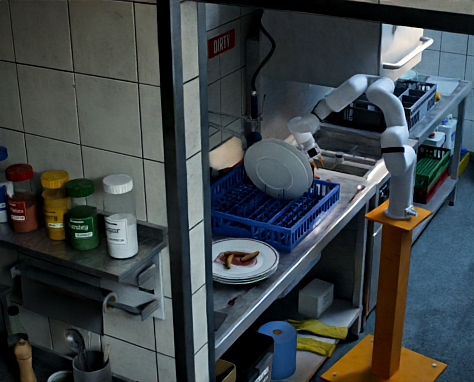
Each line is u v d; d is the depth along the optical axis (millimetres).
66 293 2279
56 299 2303
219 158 3948
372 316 4422
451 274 4806
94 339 2460
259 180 3677
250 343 3472
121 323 2373
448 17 1578
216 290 3045
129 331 2369
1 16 2141
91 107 2110
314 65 3805
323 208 3529
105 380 2352
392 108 3381
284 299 4216
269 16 3819
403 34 3859
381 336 3845
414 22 1615
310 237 3410
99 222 2224
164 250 2179
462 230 5300
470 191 5832
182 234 2133
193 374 2350
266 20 3835
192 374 2344
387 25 3631
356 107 4543
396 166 3392
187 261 2186
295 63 3849
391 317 3768
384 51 3663
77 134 2170
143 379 2422
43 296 2326
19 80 2198
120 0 1940
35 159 2284
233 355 3542
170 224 2131
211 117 3842
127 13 1942
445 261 4943
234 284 3082
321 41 3741
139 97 2024
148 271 2170
